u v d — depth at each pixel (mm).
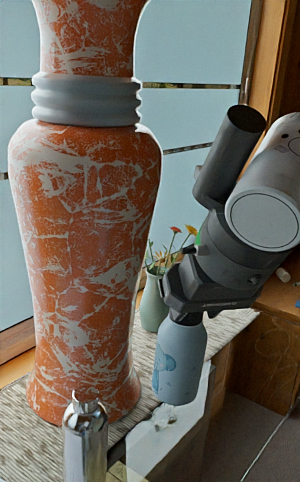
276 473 1773
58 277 782
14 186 756
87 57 682
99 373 877
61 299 803
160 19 1289
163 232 1615
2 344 1167
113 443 859
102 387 887
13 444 843
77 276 774
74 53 681
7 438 855
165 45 1339
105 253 762
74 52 681
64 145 687
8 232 1107
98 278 782
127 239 773
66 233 735
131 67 735
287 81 1871
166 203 1579
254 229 363
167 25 1321
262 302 1972
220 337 1227
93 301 803
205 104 1608
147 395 991
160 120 1420
